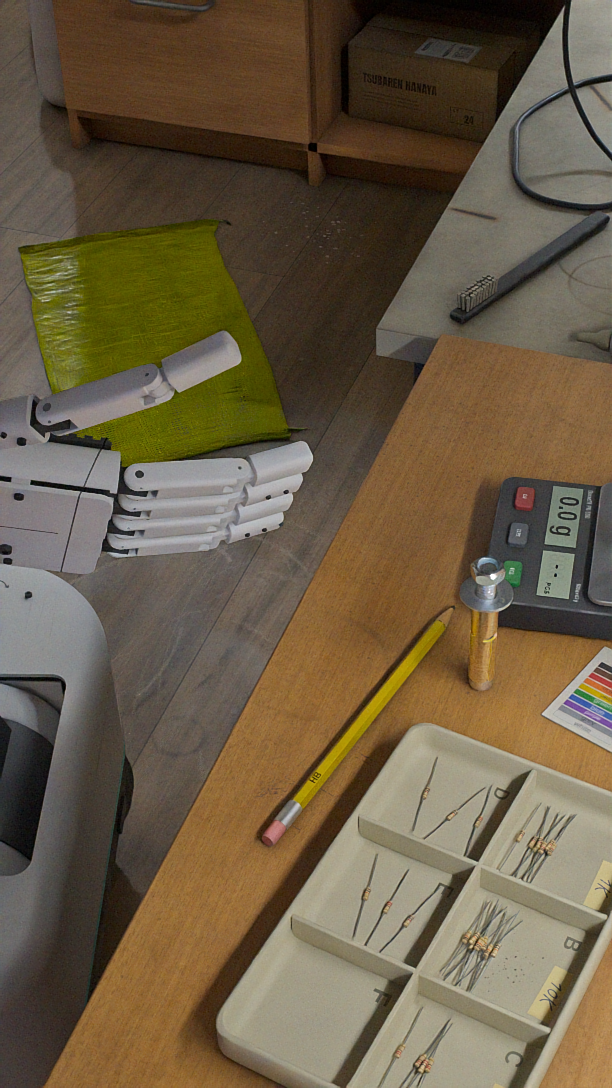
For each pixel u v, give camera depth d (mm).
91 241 2572
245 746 771
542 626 817
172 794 1730
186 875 715
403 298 1091
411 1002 657
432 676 801
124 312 2418
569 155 1231
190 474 713
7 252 2562
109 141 2828
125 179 2726
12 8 3259
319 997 663
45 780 1302
